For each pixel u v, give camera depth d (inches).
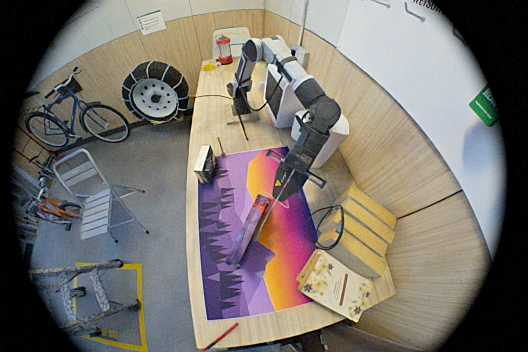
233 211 19.42
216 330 12.85
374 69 13.24
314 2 18.62
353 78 17.37
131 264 44.64
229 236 17.91
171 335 34.56
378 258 12.56
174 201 57.18
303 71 12.22
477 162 5.80
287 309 13.96
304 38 25.96
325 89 24.56
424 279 10.38
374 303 13.59
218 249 17.14
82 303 34.45
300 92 12.10
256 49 12.50
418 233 11.67
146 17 36.65
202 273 15.76
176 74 47.47
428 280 9.90
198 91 33.24
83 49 35.47
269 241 17.65
